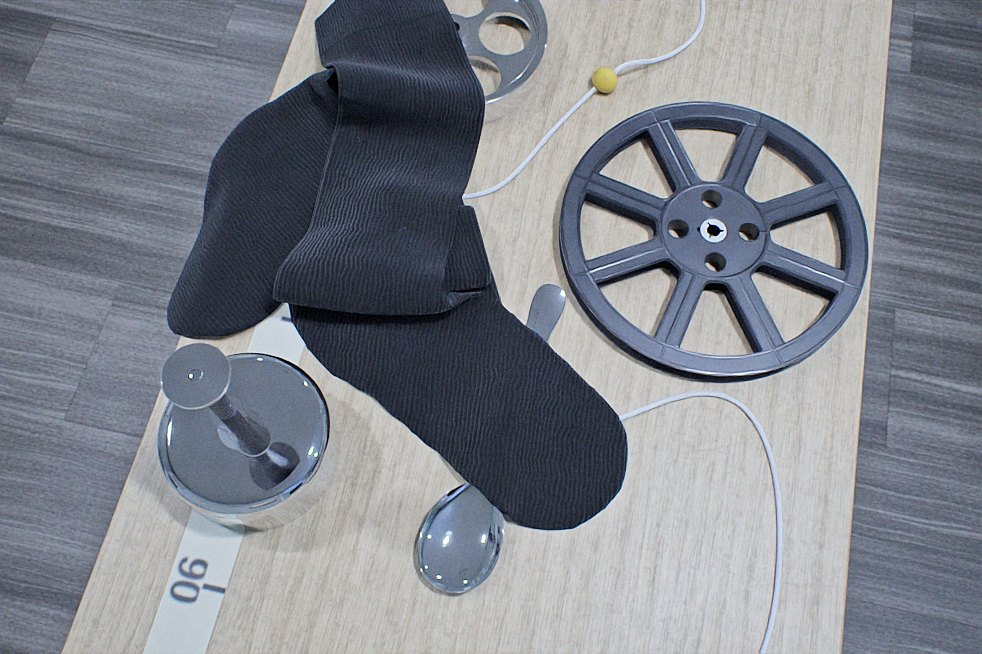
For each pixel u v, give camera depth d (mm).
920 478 1439
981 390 1495
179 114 1669
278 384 473
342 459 500
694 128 581
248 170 561
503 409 494
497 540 479
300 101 572
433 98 550
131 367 1489
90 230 1579
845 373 523
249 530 482
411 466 499
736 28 612
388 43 576
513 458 489
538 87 592
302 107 572
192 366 389
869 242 554
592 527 489
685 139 579
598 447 500
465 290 535
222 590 474
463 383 510
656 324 532
